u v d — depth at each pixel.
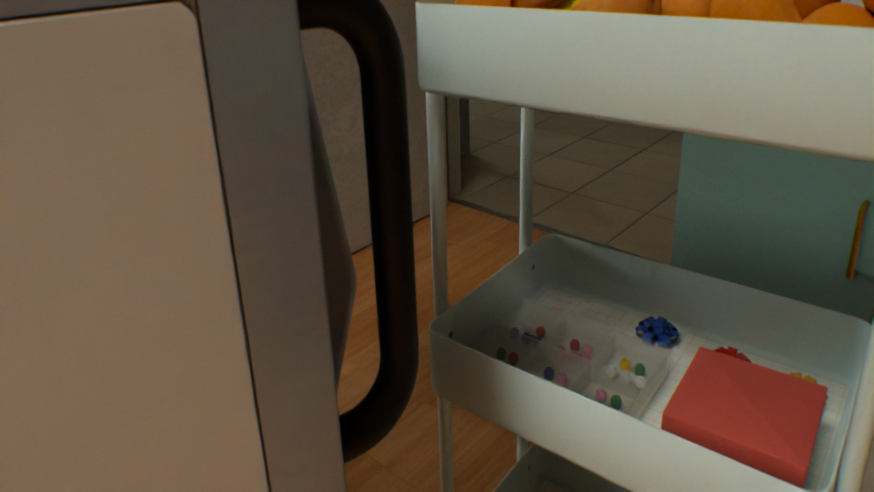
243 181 0.402
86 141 0.347
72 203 0.351
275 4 0.384
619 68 0.518
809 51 0.432
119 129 0.354
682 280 0.855
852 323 0.739
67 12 0.329
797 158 1.155
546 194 2.481
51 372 0.368
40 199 0.342
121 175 0.361
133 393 0.399
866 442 0.523
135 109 0.356
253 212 0.411
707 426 0.597
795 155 1.156
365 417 0.537
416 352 0.542
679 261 1.367
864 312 1.149
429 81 0.643
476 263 2.018
